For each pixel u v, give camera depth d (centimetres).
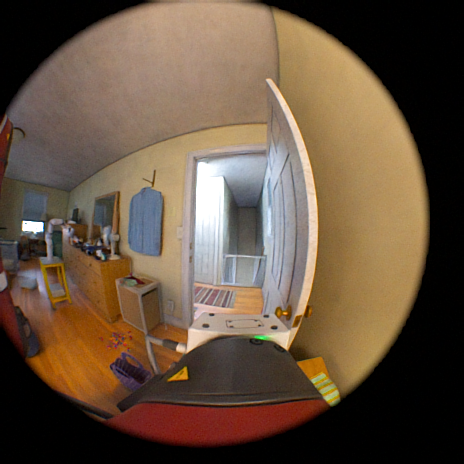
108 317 104.0
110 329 90.7
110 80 44.8
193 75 59.4
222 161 214.4
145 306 109.5
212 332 7.6
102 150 150.8
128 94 68.4
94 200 211.9
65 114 53.0
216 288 251.8
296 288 33.3
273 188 92.0
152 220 131.9
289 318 30.6
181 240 132.8
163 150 152.3
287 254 52.4
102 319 102.0
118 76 44.2
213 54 38.0
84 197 239.5
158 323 127.1
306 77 21.2
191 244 130.6
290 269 44.8
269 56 29.8
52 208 250.8
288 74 33.3
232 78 60.4
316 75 14.3
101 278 107.2
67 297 96.2
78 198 261.1
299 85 31.1
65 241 180.7
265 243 271.4
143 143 155.6
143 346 82.0
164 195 144.5
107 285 112.9
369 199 15.7
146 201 135.4
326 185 41.8
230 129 123.1
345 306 19.5
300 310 27.5
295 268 38.2
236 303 187.3
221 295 218.5
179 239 133.7
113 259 130.4
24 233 127.4
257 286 238.4
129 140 142.9
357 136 13.8
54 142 82.6
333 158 31.7
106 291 109.8
